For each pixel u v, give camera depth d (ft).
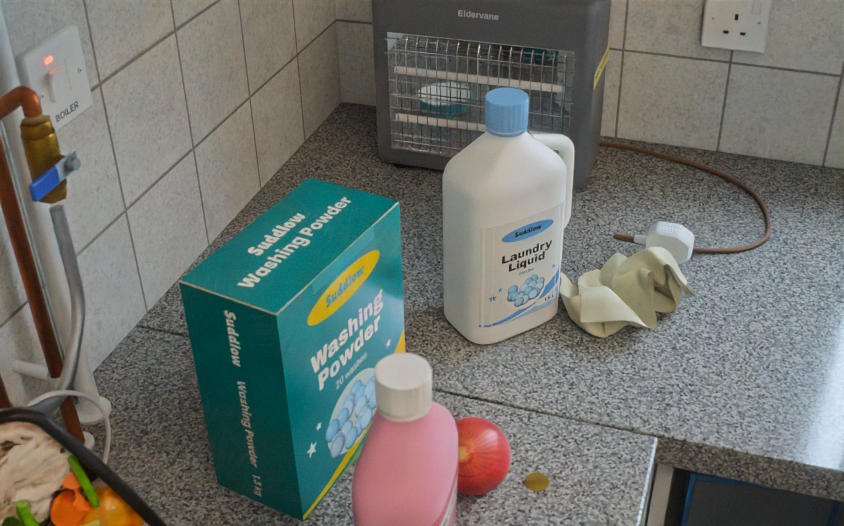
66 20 3.098
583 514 2.962
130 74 3.482
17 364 3.117
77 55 3.130
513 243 3.421
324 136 5.044
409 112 4.519
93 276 3.471
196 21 3.838
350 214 2.930
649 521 3.727
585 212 4.376
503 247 3.408
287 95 4.721
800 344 3.586
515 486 3.064
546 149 3.393
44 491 2.477
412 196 4.529
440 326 3.736
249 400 2.789
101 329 3.570
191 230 4.074
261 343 2.631
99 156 3.390
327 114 5.215
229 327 2.666
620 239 4.081
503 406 3.366
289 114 4.777
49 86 3.016
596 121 4.447
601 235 4.221
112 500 2.552
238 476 3.019
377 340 3.097
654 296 3.797
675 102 4.745
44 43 2.980
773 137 4.671
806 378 3.431
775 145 4.688
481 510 2.988
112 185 3.492
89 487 2.515
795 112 4.571
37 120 2.541
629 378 3.464
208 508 3.019
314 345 2.755
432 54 4.326
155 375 3.542
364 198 3.004
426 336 3.689
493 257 3.415
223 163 4.238
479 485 2.910
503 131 3.283
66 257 2.741
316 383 2.820
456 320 3.665
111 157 3.458
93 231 3.428
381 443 2.209
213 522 2.972
